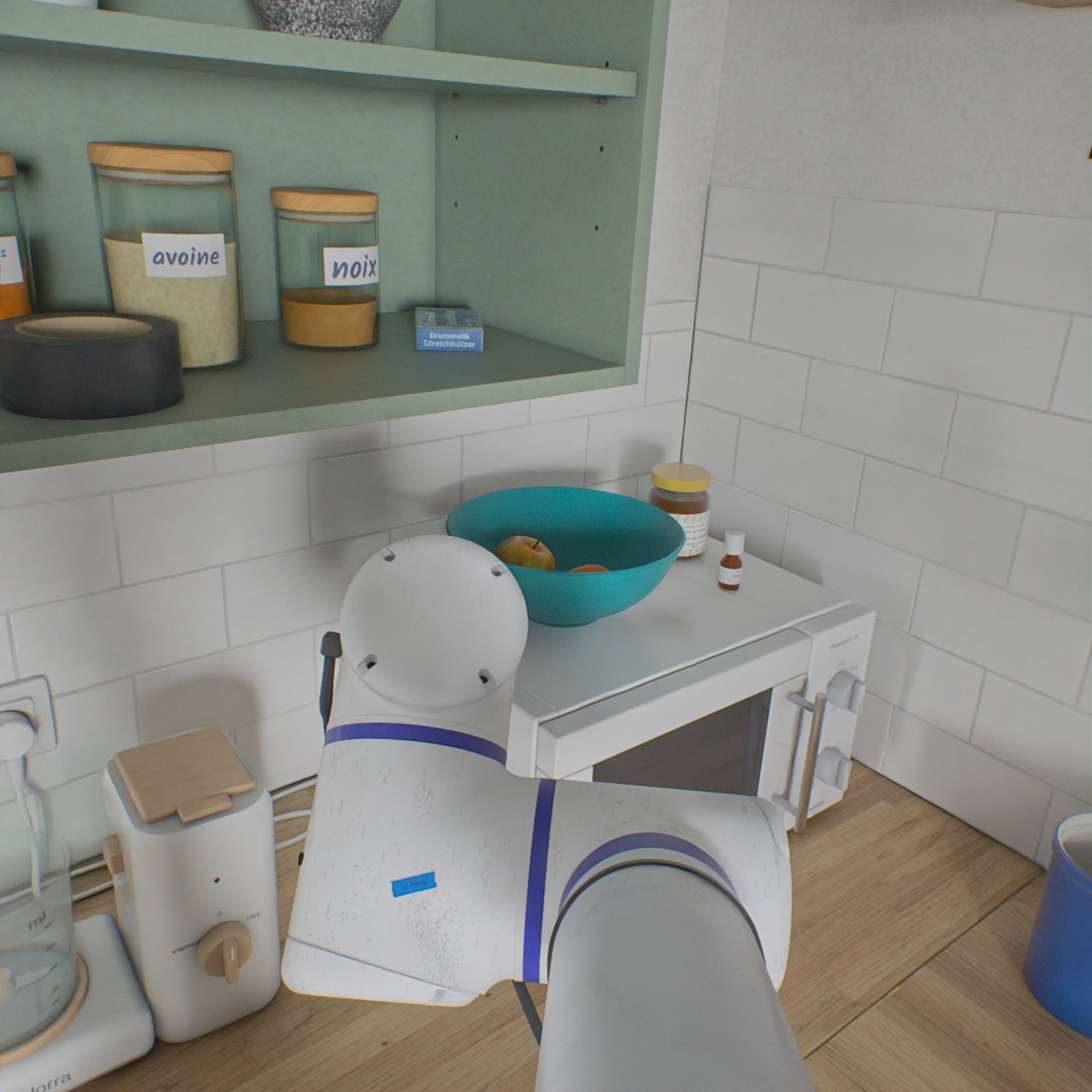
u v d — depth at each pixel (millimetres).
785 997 964
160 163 724
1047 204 1022
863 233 1176
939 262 1111
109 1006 854
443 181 1058
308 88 957
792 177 1245
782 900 482
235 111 923
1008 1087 892
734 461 1398
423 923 483
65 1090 828
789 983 980
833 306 1225
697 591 1154
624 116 840
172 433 662
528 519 1158
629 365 900
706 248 1362
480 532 1114
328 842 503
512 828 498
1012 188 1045
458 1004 496
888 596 1246
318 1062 873
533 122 929
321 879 496
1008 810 1179
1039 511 1079
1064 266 1012
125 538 999
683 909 372
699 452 1446
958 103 1071
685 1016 284
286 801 1194
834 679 1116
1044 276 1029
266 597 1119
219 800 834
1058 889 942
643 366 1370
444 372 838
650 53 806
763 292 1302
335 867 494
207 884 836
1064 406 1038
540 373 854
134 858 814
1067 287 1014
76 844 1074
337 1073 864
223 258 773
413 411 773
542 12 892
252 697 1149
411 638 526
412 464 1183
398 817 498
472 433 1225
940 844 1187
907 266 1141
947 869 1147
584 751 889
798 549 1340
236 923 862
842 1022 942
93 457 636
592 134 873
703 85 1287
